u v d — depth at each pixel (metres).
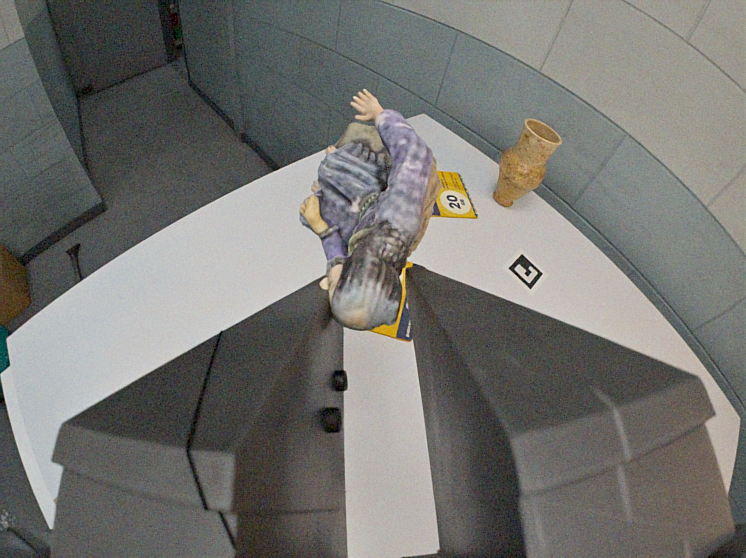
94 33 1.780
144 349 0.335
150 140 1.875
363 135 0.160
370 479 0.305
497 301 0.060
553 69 0.512
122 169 1.685
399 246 0.090
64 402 0.268
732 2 0.171
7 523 0.487
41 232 1.190
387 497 0.296
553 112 0.568
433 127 0.709
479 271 0.488
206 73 1.920
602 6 0.360
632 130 0.456
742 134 0.279
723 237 0.386
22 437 0.221
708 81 0.289
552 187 0.668
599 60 0.431
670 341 0.476
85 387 0.287
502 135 0.697
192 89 2.327
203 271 0.411
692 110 0.340
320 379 0.061
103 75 2.165
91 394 0.286
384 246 0.086
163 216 1.532
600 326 0.467
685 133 0.373
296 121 1.362
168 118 2.044
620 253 0.604
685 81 0.324
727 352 0.440
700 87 0.307
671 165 0.424
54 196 1.155
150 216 1.518
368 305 0.077
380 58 0.826
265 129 1.649
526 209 0.597
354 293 0.077
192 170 1.755
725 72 0.254
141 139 1.872
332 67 0.992
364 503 0.289
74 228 1.365
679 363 0.449
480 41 0.590
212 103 2.104
